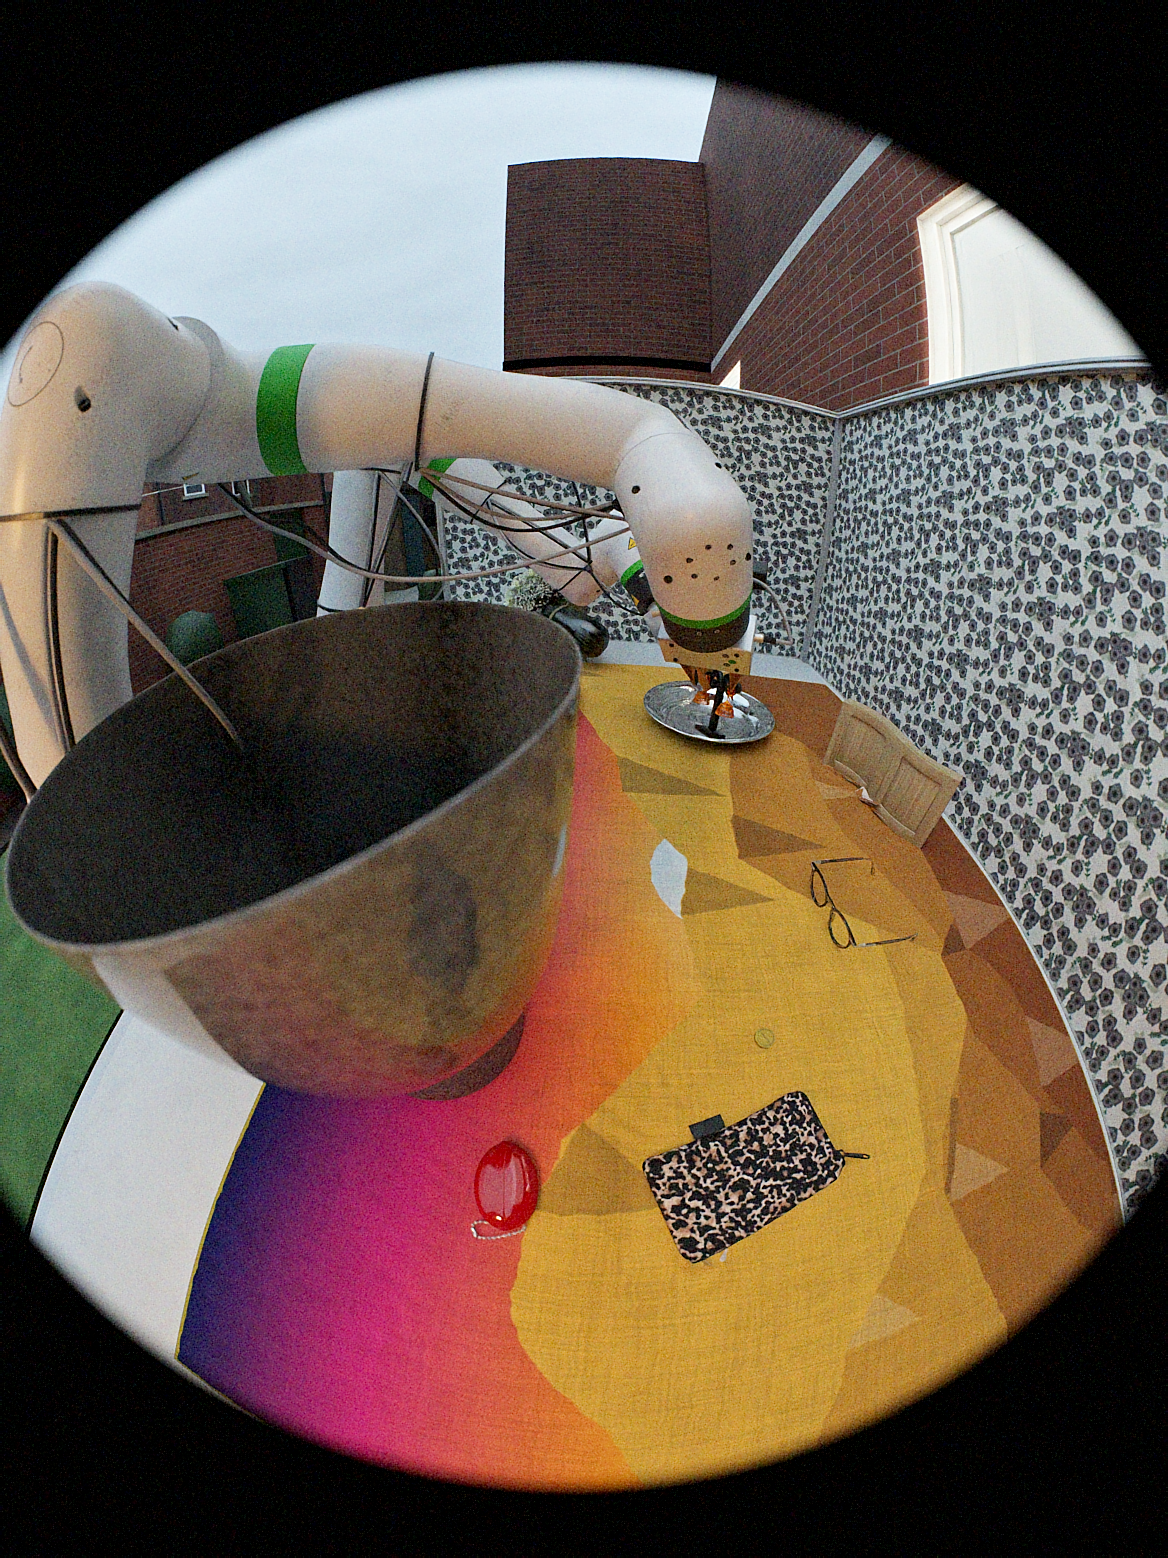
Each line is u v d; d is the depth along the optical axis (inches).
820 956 16.08
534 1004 15.07
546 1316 5.32
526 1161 9.59
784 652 50.90
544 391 9.71
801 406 30.95
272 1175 7.75
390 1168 9.17
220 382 4.69
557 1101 11.43
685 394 33.29
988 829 19.06
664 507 9.96
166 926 6.35
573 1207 8.35
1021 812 16.09
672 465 9.98
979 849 19.76
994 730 18.77
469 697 11.56
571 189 53.37
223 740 9.29
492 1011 5.84
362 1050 3.94
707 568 11.18
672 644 18.14
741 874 20.60
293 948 2.63
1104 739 9.60
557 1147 10.08
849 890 19.10
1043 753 14.35
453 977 4.38
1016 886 15.77
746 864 21.16
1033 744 15.19
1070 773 12.16
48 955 29.83
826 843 22.17
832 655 42.96
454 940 4.08
